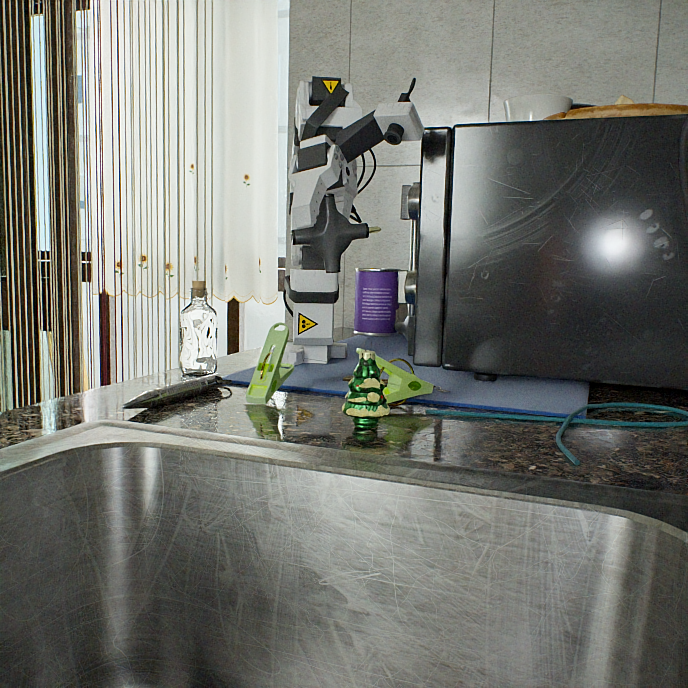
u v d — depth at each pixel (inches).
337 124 25.36
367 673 16.41
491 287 26.70
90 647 17.99
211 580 17.86
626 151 24.49
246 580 17.49
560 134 25.22
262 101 101.50
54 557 17.05
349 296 49.60
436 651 15.79
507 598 15.16
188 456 17.97
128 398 24.10
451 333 27.46
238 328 113.30
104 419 21.06
